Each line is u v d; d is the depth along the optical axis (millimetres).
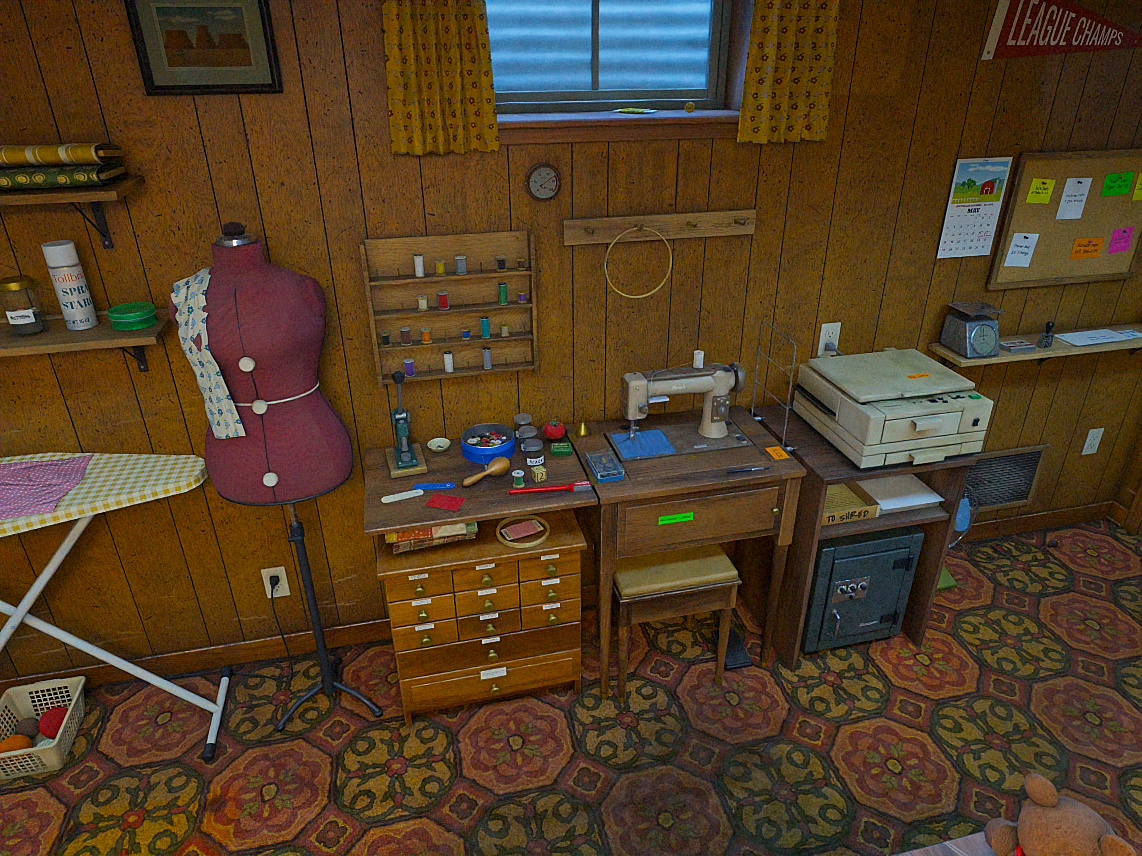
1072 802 928
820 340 2480
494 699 2351
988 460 2918
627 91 2182
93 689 2379
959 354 2503
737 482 2067
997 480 2980
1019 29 2172
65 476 1889
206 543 2279
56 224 1810
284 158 1866
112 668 2380
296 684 2407
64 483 1856
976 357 2479
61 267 1727
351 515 2356
